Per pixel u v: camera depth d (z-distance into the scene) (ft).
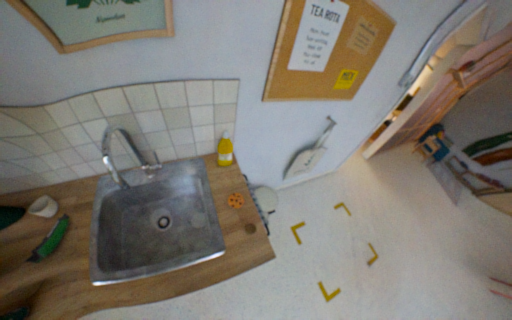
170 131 1.968
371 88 2.933
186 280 1.429
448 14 1.823
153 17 0.984
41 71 0.808
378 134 8.282
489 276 4.291
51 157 1.350
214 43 1.379
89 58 0.969
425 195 7.131
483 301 3.681
